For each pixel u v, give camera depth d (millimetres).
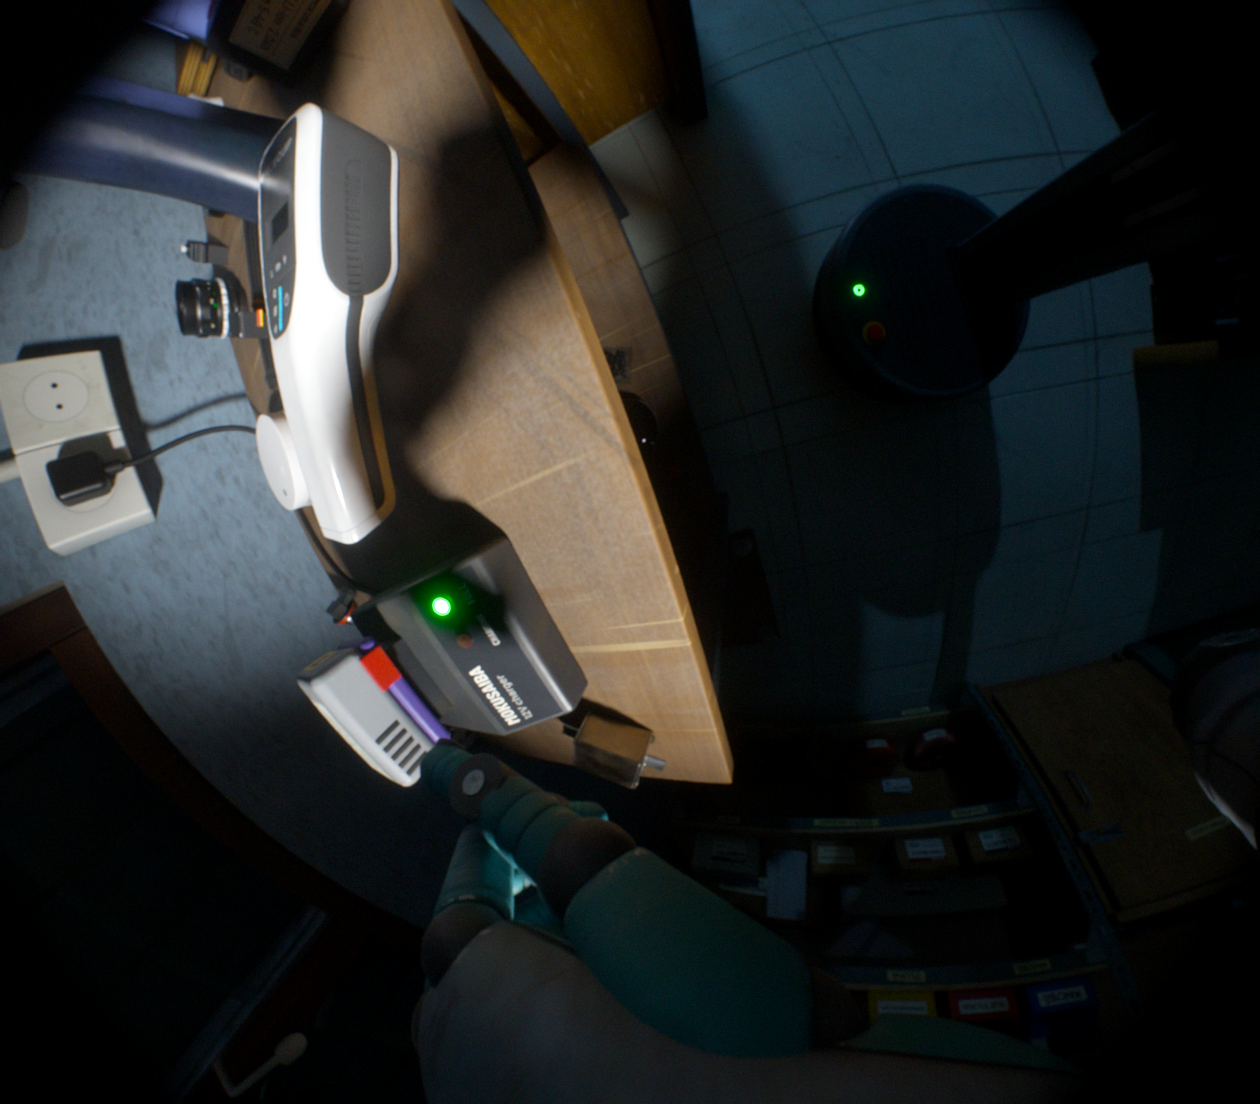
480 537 178
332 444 117
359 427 127
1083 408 383
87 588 99
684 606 161
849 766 940
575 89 335
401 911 258
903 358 431
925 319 382
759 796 1221
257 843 177
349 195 74
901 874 515
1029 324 381
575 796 632
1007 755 548
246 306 166
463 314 120
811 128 371
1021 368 435
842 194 434
